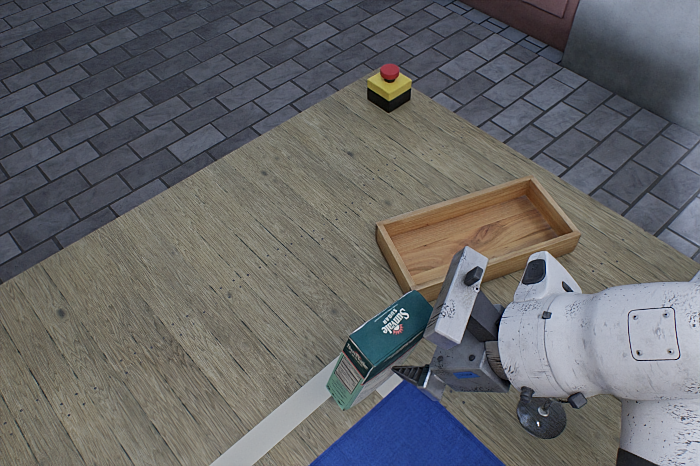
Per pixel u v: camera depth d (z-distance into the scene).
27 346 0.905
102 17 2.861
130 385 0.860
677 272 0.968
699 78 2.112
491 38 2.677
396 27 2.753
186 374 0.869
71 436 0.813
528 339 0.478
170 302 0.951
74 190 2.114
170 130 2.313
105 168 2.183
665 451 0.439
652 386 0.412
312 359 0.881
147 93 2.469
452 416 0.819
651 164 2.138
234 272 0.986
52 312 0.943
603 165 2.141
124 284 0.975
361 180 1.118
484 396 0.838
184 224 1.057
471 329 0.518
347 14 2.831
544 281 0.516
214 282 0.974
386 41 2.679
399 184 1.109
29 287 0.975
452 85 2.462
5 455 0.798
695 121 2.210
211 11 2.875
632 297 0.428
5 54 2.674
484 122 2.307
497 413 0.822
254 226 1.050
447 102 2.389
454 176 1.120
